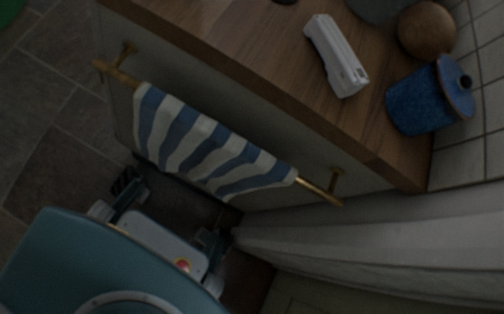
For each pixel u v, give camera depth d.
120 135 0.890
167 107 0.386
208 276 0.738
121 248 0.292
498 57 0.365
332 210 0.644
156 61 0.404
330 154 0.443
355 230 0.500
